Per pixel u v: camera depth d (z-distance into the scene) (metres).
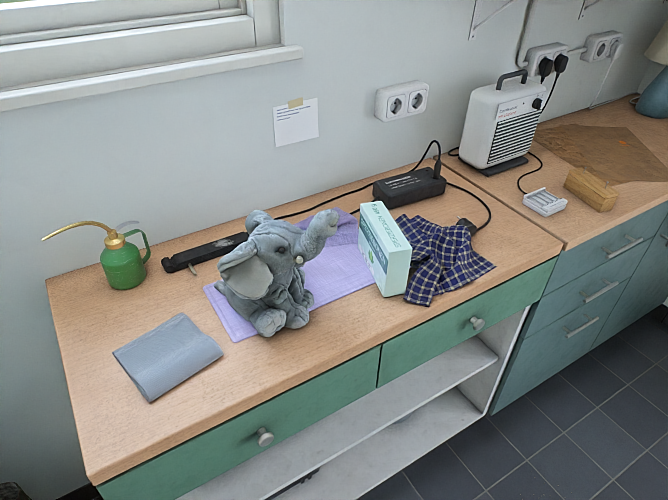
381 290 1.005
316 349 0.896
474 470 1.628
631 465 1.652
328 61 1.106
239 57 0.962
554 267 1.227
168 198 1.083
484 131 1.318
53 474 1.383
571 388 1.890
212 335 0.917
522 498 1.560
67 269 1.048
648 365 1.983
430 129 1.418
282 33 1.021
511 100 1.278
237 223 1.199
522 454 1.675
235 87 1.021
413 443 1.576
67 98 0.835
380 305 0.987
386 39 1.157
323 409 0.980
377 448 1.560
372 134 1.306
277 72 1.053
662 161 1.490
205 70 0.936
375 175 1.393
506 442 1.709
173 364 0.835
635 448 1.700
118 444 0.745
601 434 1.740
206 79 0.978
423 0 1.152
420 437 1.593
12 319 1.045
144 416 0.783
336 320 0.953
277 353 0.887
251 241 0.829
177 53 0.939
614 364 1.984
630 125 1.691
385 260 0.949
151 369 0.833
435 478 1.605
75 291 1.003
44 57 0.826
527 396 1.858
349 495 1.444
